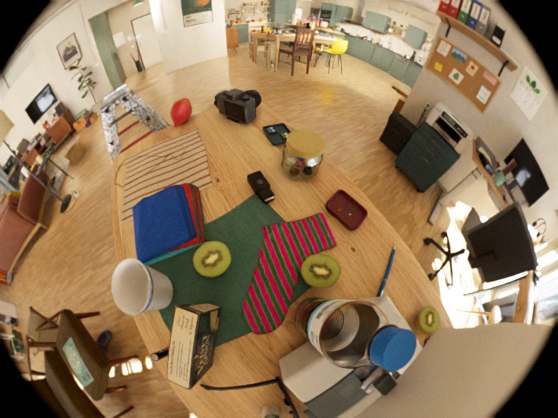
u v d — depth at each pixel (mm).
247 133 427
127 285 182
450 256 872
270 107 1805
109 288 773
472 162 913
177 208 294
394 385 54
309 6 4155
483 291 575
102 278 794
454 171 1159
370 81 2890
